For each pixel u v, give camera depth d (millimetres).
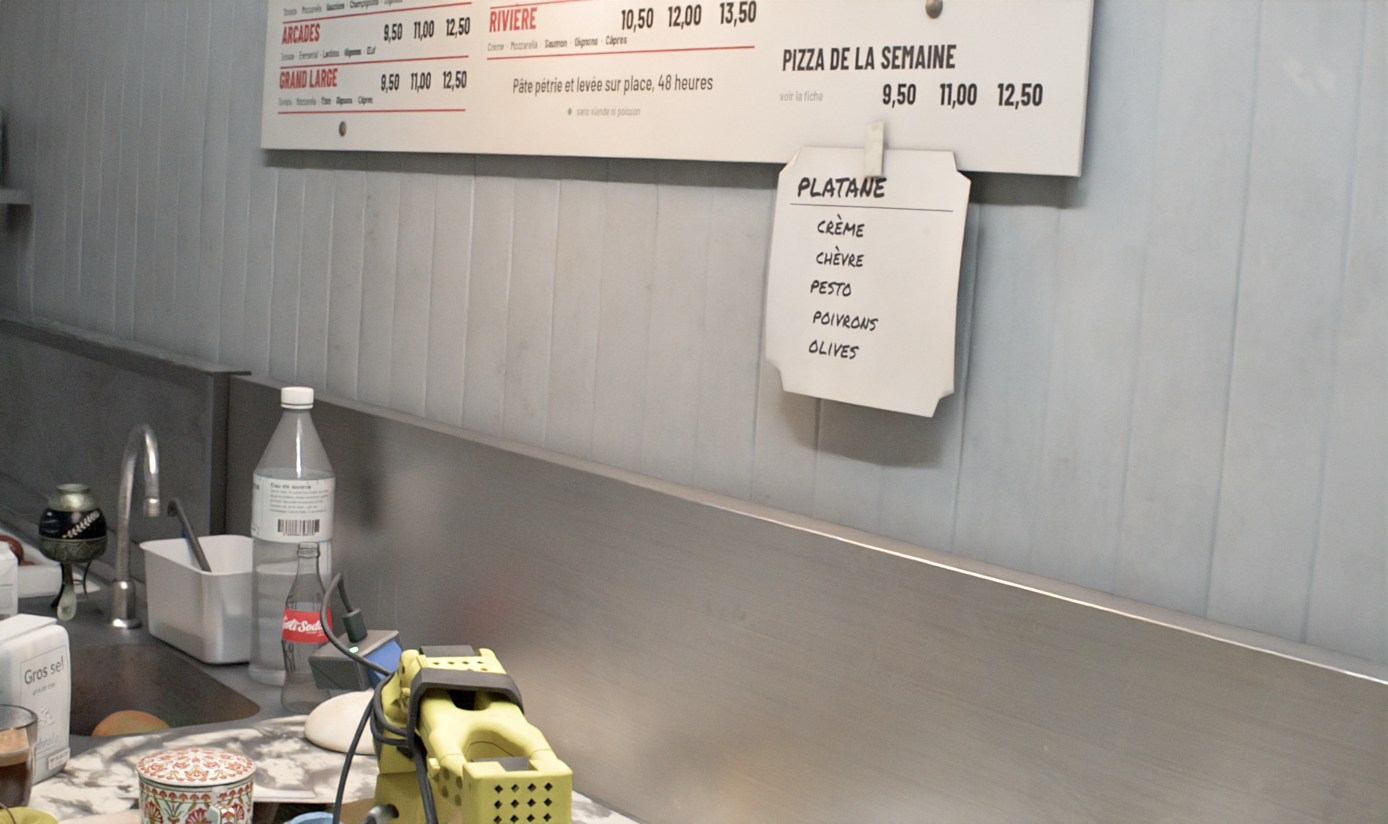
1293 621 1111
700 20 1525
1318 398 1092
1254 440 1130
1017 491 1286
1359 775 1025
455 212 1862
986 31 1276
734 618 1464
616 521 1584
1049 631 1208
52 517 2107
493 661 995
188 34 2389
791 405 1471
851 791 1364
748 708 1454
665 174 1588
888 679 1329
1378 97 1049
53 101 2819
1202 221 1154
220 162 2313
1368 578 1068
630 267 1632
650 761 1558
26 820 1256
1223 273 1143
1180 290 1170
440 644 1826
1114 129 1206
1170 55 1167
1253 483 1131
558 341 1724
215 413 2204
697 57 1529
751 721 1452
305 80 2094
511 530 1715
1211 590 1159
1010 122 1263
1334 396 1084
